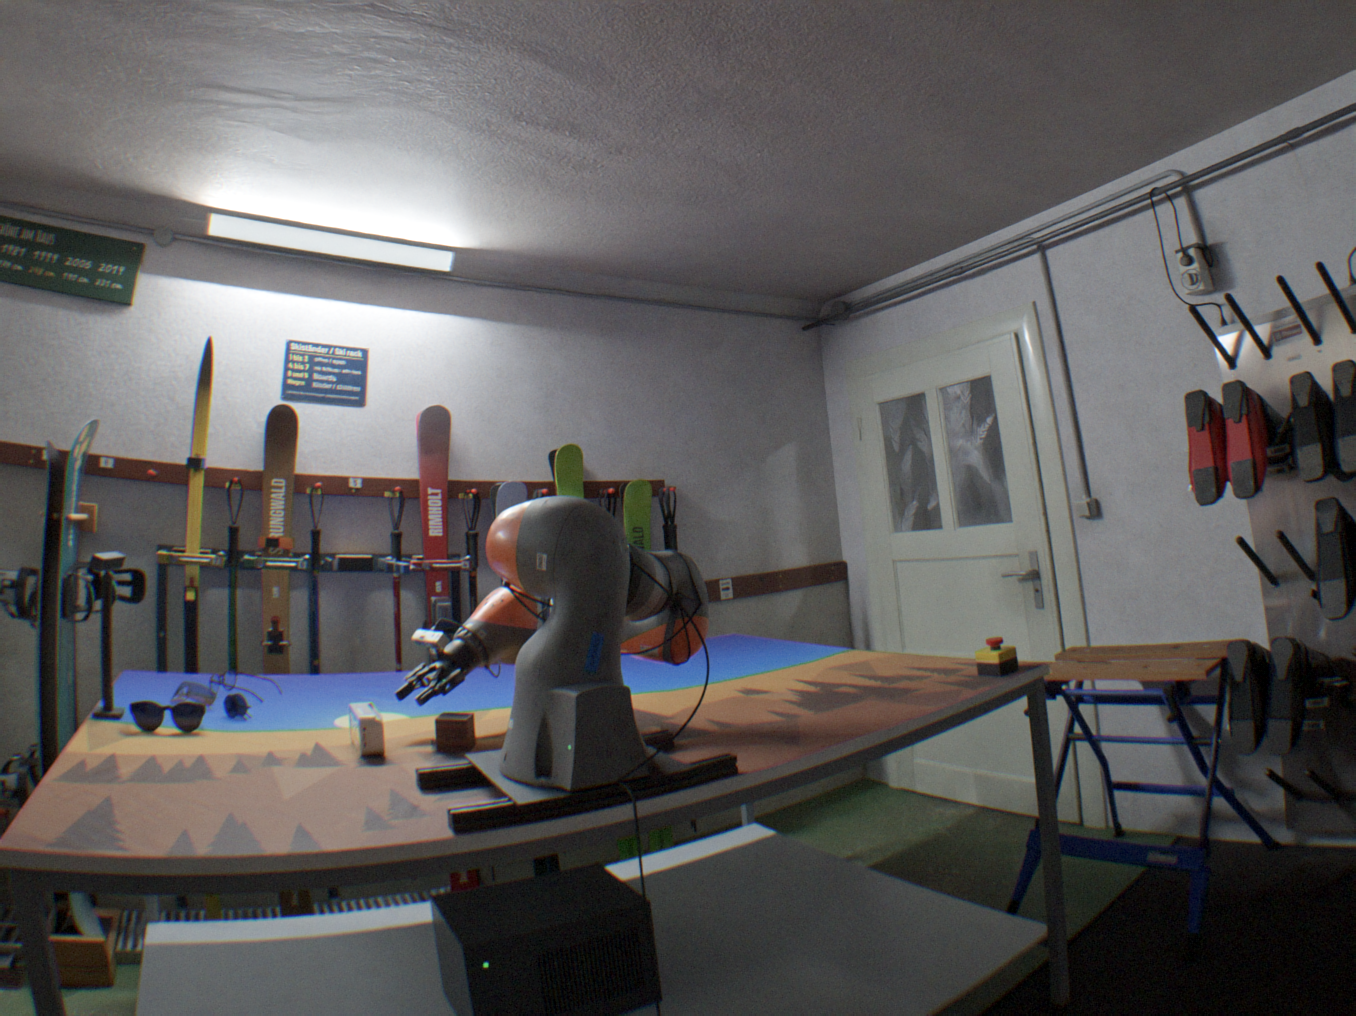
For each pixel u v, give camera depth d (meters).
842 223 2.860
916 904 1.499
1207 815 1.501
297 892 1.520
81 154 1.817
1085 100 2.118
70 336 1.914
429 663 2.238
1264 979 1.045
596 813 0.896
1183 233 2.455
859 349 3.640
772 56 1.793
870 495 3.344
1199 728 1.979
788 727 1.292
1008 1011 1.192
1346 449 1.547
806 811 2.668
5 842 0.458
